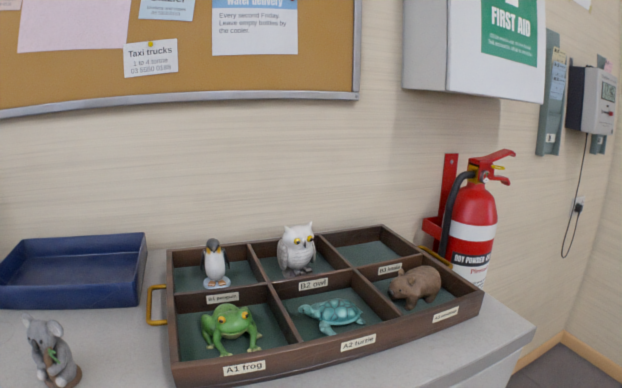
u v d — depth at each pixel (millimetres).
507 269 1016
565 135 975
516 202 941
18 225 493
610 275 1198
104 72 485
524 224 989
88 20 450
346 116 671
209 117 581
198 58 536
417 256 510
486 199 686
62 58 451
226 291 413
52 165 498
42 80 447
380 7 635
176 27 509
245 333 375
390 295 423
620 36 1036
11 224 486
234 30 543
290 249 487
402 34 667
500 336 367
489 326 389
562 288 1265
